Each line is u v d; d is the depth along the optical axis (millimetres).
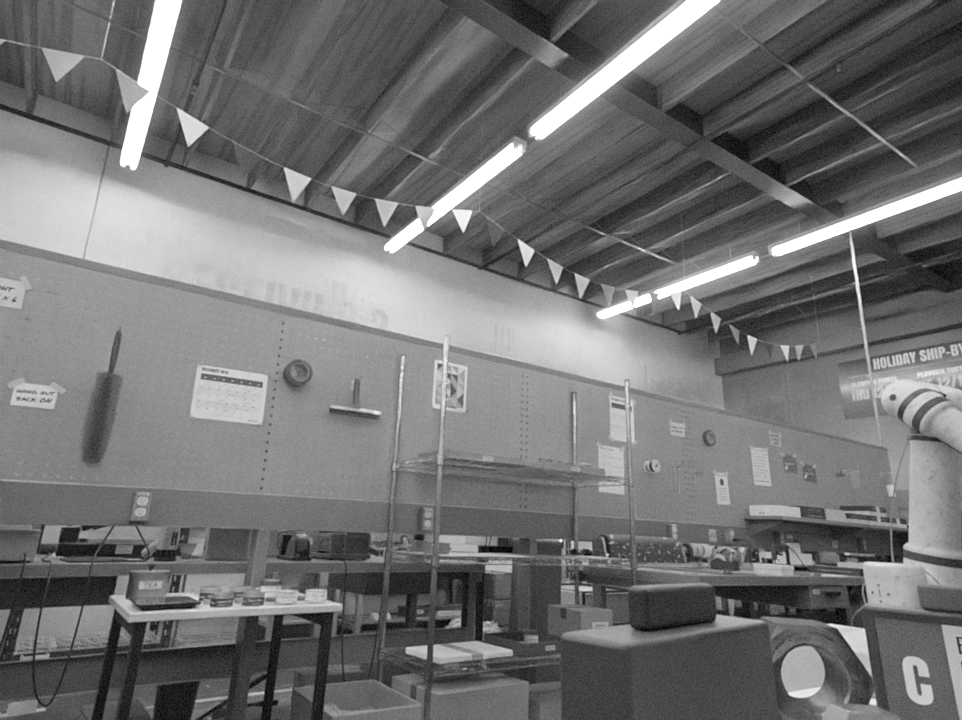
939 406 1903
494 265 8281
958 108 4986
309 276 6698
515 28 4231
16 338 2181
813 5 4108
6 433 2111
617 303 8494
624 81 4917
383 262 7279
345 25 4384
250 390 2591
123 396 2325
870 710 363
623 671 232
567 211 6832
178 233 6011
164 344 2442
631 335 9623
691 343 10484
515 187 6680
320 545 2993
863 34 4433
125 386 2335
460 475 3085
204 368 2506
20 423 2137
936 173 6119
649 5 4409
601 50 4810
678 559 3669
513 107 5463
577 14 4180
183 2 4549
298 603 2039
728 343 10796
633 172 6078
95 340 2312
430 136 5812
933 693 431
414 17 4571
